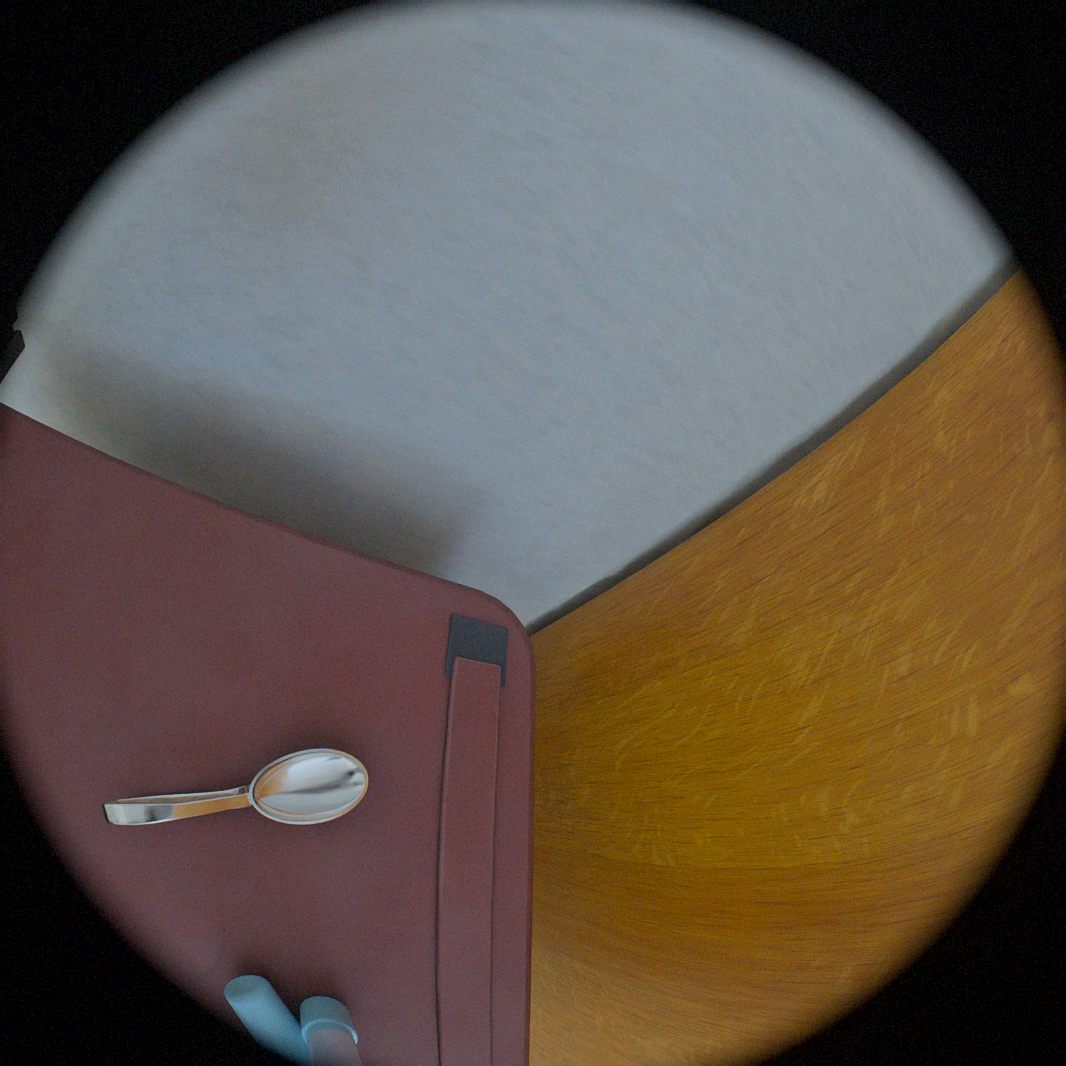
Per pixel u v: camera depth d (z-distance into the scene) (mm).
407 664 145
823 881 94
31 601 51
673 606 266
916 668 105
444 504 278
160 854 51
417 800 117
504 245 131
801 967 67
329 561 148
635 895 180
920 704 97
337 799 95
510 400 203
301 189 94
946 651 93
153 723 75
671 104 68
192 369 161
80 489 81
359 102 65
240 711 98
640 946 150
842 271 113
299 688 116
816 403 185
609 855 217
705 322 156
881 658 124
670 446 227
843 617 151
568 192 110
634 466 243
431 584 171
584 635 349
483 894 104
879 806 93
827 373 166
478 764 136
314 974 54
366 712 126
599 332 167
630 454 234
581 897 215
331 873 84
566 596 397
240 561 124
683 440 222
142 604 90
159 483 111
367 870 92
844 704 134
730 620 218
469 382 193
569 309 158
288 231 110
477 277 144
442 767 130
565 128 85
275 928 59
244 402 190
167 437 202
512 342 173
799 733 150
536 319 163
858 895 73
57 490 72
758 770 161
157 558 100
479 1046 52
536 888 259
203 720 88
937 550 109
